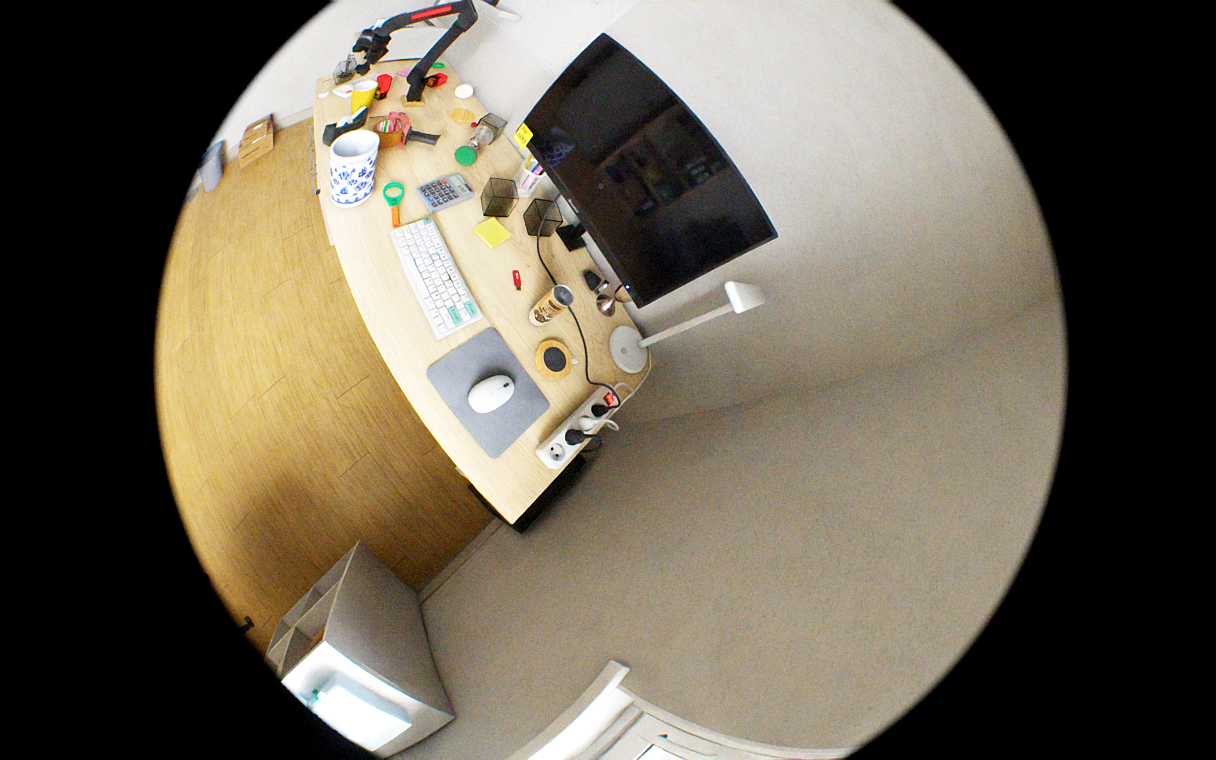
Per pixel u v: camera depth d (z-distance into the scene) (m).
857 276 0.476
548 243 0.764
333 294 0.810
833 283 0.525
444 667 0.348
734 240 0.417
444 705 0.195
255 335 0.486
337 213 0.364
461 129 0.632
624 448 1.085
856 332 0.538
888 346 0.490
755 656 0.214
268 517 0.364
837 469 0.423
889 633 0.099
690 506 0.616
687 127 0.345
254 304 0.480
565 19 0.380
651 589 0.449
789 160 0.435
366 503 0.738
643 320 0.926
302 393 0.651
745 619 0.287
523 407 0.594
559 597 0.531
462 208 0.599
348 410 0.793
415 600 0.650
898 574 0.166
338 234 0.369
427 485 0.943
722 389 0.887
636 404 1.171
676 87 0.455
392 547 0.744
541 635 0.427
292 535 0.429
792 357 0.689
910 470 0.281
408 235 0.473
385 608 0.425
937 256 0.299
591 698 0.229
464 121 0.637
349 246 0.389
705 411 0.972
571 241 0.814
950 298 0.310
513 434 0.562
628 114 0.373
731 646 0.253
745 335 0.745
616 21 0.361
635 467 0.918
